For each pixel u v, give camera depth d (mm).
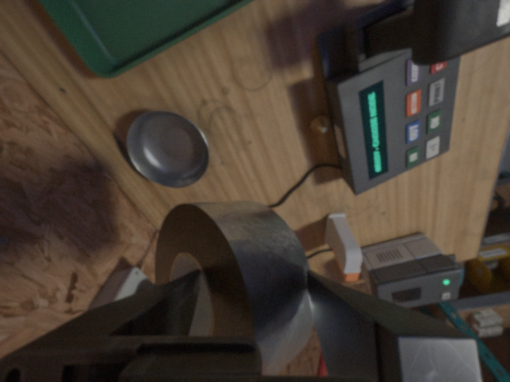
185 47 347
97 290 320
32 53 324
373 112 340
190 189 489
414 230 561
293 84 376
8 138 279
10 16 312
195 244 138
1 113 282
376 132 358
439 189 494
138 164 408
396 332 58
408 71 320
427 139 389
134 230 422
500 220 1522
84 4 317
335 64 345
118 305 74
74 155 354
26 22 332
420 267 491
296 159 452
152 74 367
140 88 378
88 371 51
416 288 491
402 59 314
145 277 355
